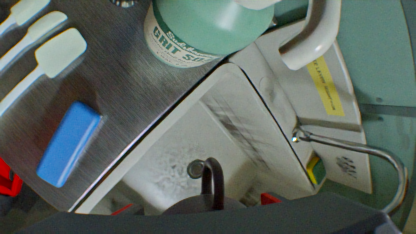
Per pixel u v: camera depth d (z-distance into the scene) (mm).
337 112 403
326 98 401
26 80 234
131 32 320
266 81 477
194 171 757
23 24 222
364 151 355
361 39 259
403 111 271
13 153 235
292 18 338
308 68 380
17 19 208
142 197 669
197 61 286
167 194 715
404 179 242
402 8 168
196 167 759
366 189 511
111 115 320
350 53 296
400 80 243
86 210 306
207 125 768
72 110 246
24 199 714
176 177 727
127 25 315
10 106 228
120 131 330
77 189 297
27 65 238
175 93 372
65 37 255
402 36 195
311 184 632
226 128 769
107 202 516
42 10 236
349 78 323
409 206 393
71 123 247
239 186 877
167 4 177
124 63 321
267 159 716
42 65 240
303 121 538
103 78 307
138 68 334
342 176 579
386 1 181
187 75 380
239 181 874
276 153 616
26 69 238
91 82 298
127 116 334
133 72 331
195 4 162
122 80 323
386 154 305
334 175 617
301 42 70
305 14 310
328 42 66
